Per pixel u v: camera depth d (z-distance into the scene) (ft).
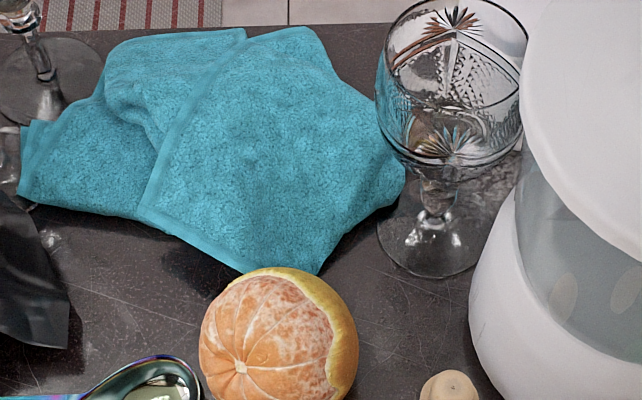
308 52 1.910
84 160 1.761
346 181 1.691
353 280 1.716
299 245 1.700
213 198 1.627
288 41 1.931
